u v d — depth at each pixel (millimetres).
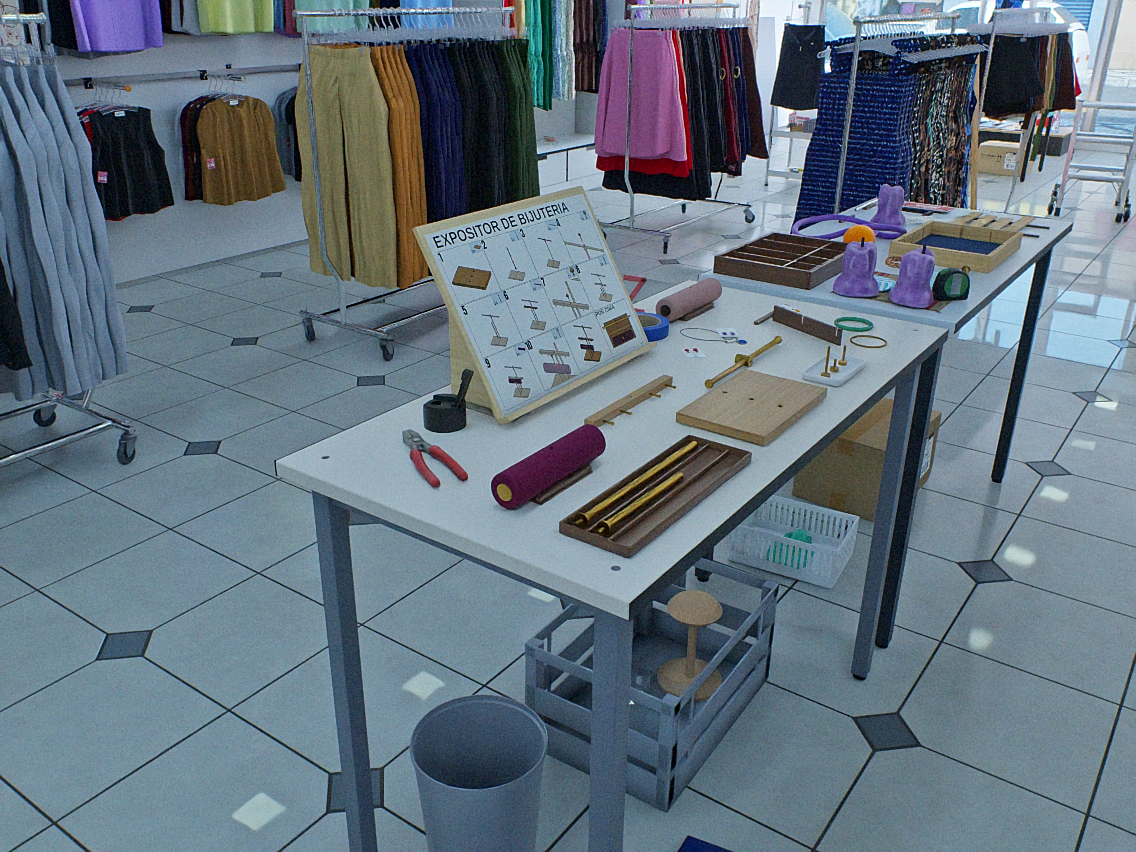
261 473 3244
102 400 3795
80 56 4648
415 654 2376
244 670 2314
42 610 2527
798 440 1485
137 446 3423
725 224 6729
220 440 3478
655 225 6678
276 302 4982
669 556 1179
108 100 4981
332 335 4524
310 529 2915
